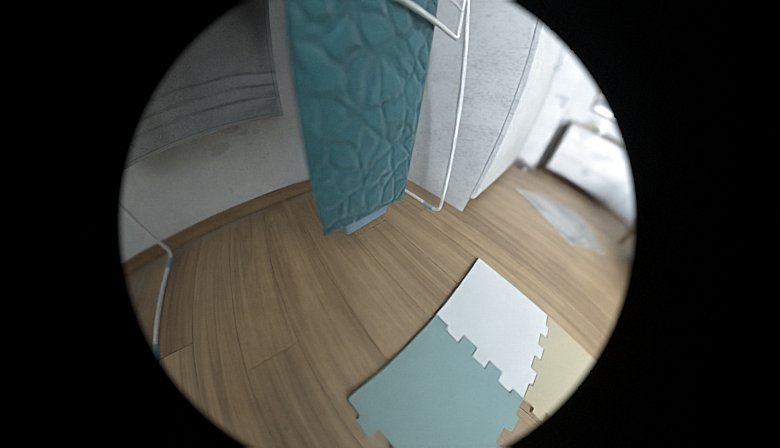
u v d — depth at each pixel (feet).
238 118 0.842
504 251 1.554
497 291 1.153
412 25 0.512
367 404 0.596
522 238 1.739
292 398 0.581
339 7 0.323
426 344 0.870
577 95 2.923
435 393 0.638
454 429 0.466
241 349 0.719
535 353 0.718
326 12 0.319
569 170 3.920
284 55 1.004
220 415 0.373
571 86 2.725
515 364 0.696
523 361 0.698
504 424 0.424
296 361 0.750
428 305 1.111
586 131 2.843
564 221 2.171
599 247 1.614
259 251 1.354
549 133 4.309
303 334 0.887
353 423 0.525
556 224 2.049
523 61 0.740
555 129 4.346
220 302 0.917
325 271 1.283
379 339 0.916
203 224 1.360
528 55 0.689
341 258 1.398
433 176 2.231
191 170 1.034
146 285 0.756
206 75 0.530
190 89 0.493
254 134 1.322
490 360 0.751
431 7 0.464
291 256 1.359
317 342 0.862
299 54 0.389
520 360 0.708
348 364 0.782
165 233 1.045
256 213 1.775
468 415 0.515
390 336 0.934
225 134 1.114
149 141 0.447
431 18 0.484
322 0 0.279
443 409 0.563
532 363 0.672
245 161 1.416
